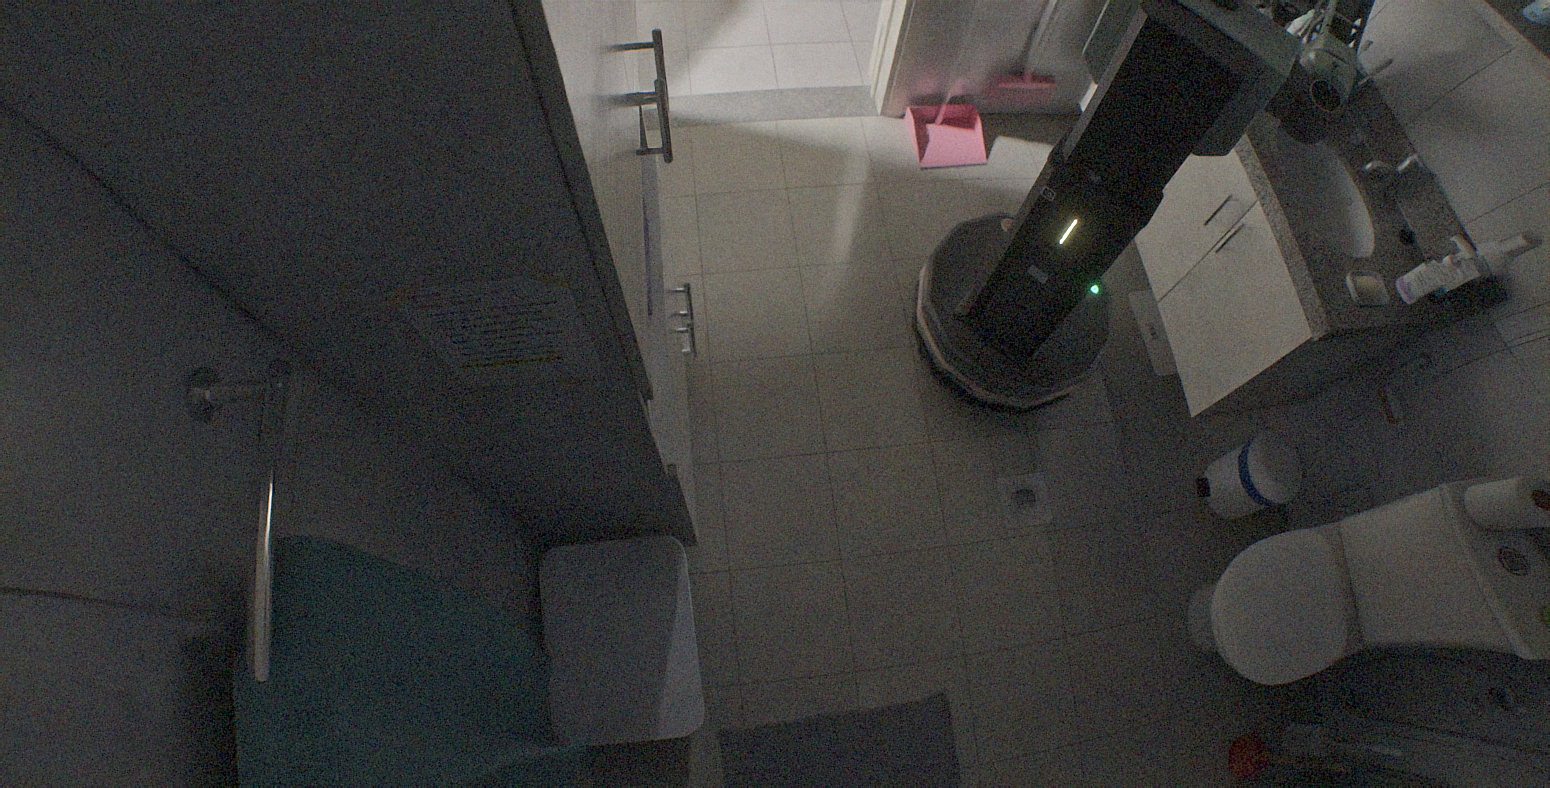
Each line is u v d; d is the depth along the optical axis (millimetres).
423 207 452
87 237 348
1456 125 1200
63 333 328
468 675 738
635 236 754
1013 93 2309
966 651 1816
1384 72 1338
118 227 378
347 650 479
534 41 338
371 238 475
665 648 1338
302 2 283
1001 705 1761
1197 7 928
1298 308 1335
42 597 295
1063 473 1988
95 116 308
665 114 787
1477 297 1183
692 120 2441
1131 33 960
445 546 975
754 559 1910
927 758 1712
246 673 395
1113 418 2048
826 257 2239
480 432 878
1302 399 1794
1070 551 1907
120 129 321
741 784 1692
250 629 406
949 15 2019
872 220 2290
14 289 294
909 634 1835
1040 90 2273
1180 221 1765
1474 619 1120
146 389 408
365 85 344
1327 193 1486
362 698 486
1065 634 1825
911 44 2123
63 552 314
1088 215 1294
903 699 1775
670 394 1185
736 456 2012
